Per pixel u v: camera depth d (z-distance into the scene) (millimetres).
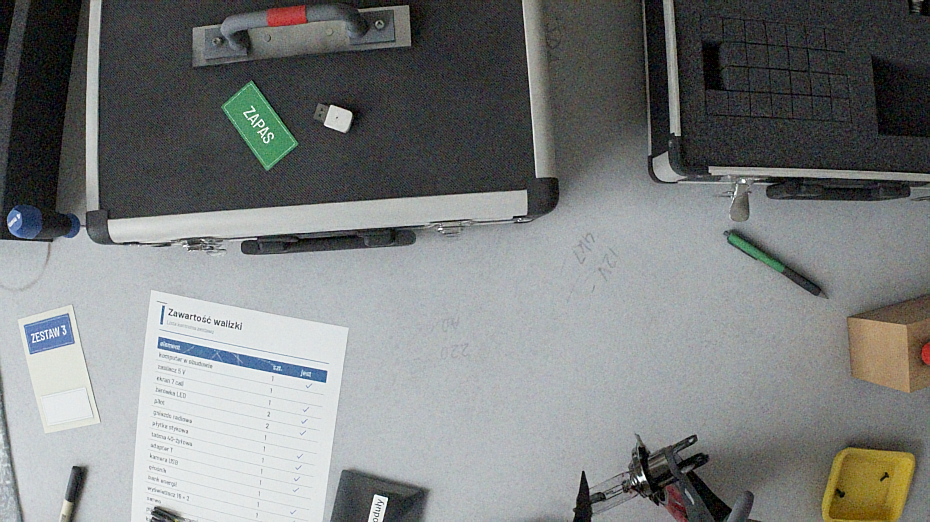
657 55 630
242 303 682
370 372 678
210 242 596
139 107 539
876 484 662
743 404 671
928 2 627
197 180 536
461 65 536
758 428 670
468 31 536
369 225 573
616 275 677
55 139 677
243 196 535
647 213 679
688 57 590
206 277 683
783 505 667
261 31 532
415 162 534
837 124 586
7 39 643
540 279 678
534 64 534
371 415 677
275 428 677
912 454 641
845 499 663
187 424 679
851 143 585
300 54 530
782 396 670
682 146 588
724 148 587
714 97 589
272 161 535
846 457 664
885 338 594
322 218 535
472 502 673
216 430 678
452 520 672
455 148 534
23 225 492
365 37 526
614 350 675
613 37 684
